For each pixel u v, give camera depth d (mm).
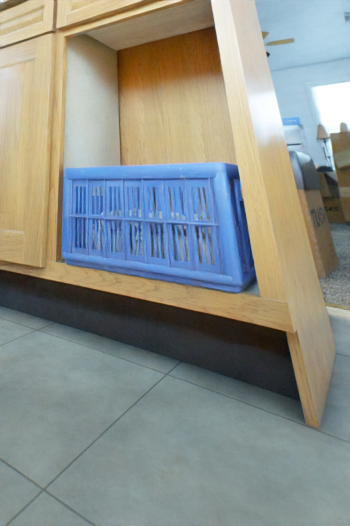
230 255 571
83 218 764
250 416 494
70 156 921
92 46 1141
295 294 565
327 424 486
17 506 354
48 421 472
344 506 364
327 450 440
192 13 952
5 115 1016
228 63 696
